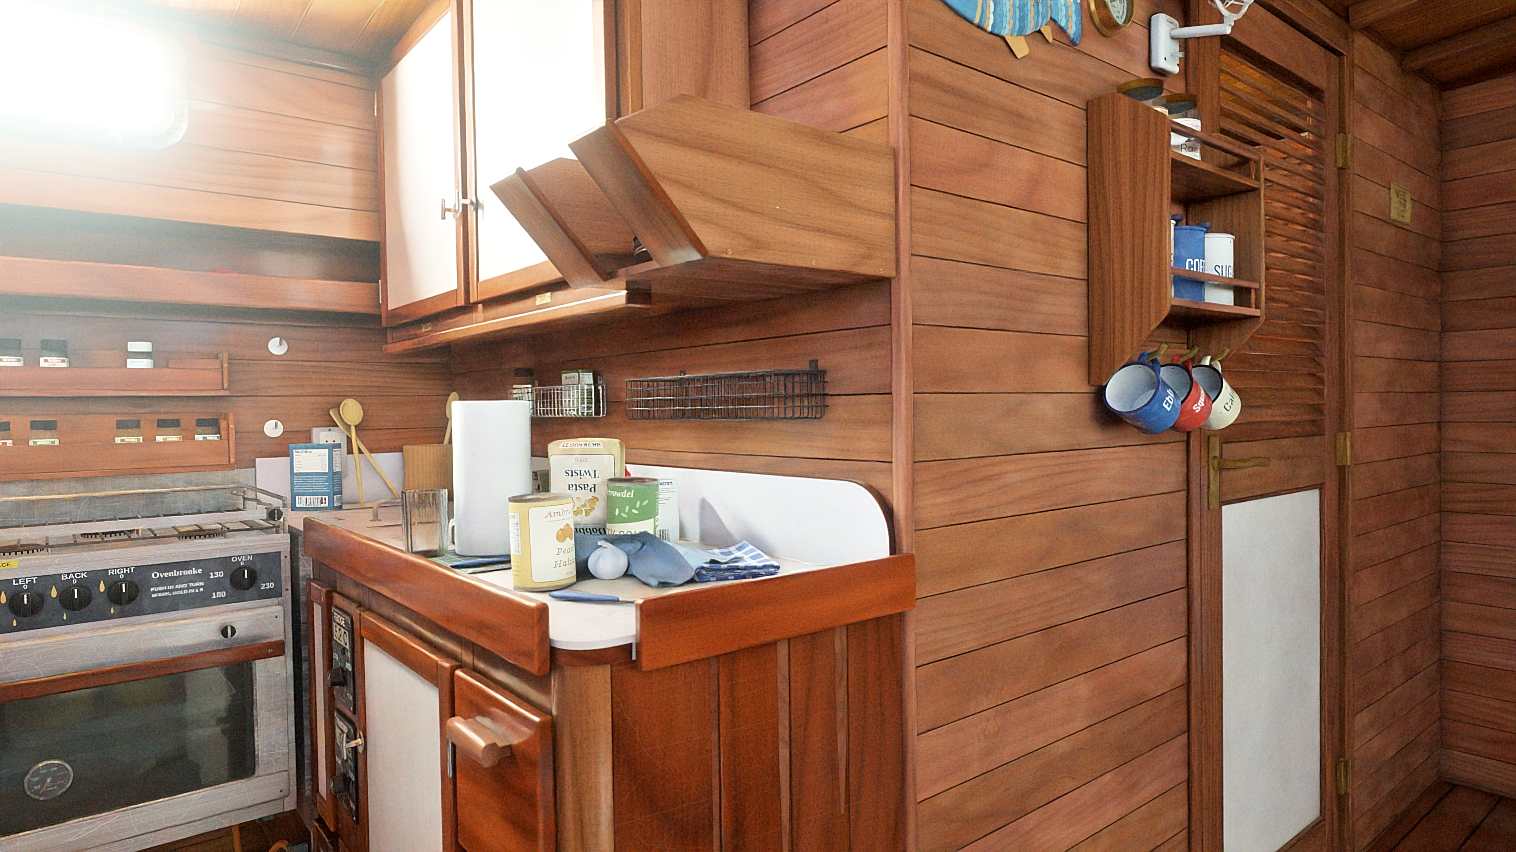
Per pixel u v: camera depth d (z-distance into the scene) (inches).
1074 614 53.80
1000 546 48.99
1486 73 98.24
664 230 36.31
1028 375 50.55
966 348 46.96
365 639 52.00
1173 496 61.64
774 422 51.56
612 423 66.33
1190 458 62.59
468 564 48.45
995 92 48.40
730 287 46.29
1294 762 76.96
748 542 52.85
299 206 77.23
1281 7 71.76
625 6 47.40
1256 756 71.93
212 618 59.88
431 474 84.54
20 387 68.46
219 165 73.40
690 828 36.00
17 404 70.33
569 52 51.22
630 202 36.21
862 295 45.72
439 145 68.18
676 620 34.33
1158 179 50.77
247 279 74.76
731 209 37.18
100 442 73.47
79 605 55.25
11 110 64.38
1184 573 62.78
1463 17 84.81
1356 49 83.95
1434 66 96.28
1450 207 101.33
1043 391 51.51
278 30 73.99
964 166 46.75
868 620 42.50
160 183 70.84
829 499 47.26
